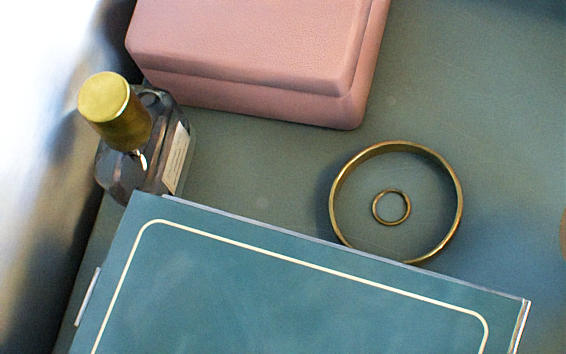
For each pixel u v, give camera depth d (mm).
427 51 667
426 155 640
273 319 546
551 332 600
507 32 662
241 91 638
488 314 529
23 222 617
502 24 664
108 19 667
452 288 536
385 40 674
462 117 649
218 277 558
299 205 649
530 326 603
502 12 667
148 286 563
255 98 642
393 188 642
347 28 602
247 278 556
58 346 645
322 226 642
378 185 644
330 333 539
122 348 555
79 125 659
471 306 532
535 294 608
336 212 643
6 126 579
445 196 635
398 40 672
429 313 534
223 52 610
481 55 660
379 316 538
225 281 557
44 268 652
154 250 569
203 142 672
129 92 573
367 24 629
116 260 571
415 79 662
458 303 533
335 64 596
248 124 671
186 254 565
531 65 652
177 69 630
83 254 699
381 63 669
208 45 613
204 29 617
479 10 670
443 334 530
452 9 673
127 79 710
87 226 697
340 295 545
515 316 526
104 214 668
